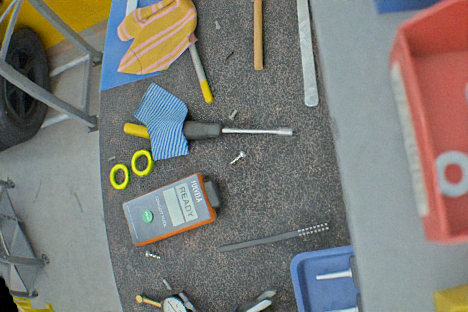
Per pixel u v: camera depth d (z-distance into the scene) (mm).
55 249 1482
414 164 184
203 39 726
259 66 694
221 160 672
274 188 661
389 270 192
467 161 197
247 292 620
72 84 1686
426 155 170
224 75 707
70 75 1699
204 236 643
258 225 647
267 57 714
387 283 190
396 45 190
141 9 717
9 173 1574
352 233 198
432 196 168
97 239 1504
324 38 220
